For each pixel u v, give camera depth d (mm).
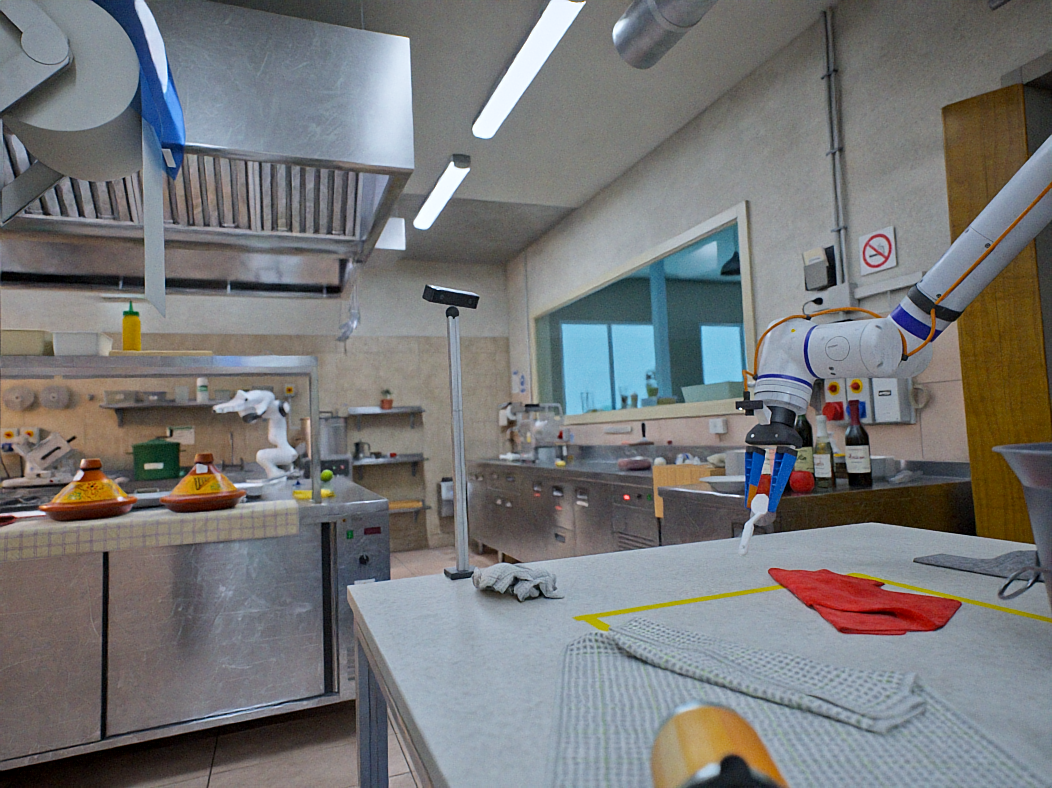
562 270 5774
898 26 2695
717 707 447
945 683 669
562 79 3457
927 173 2582
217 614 2375
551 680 713
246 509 2472
